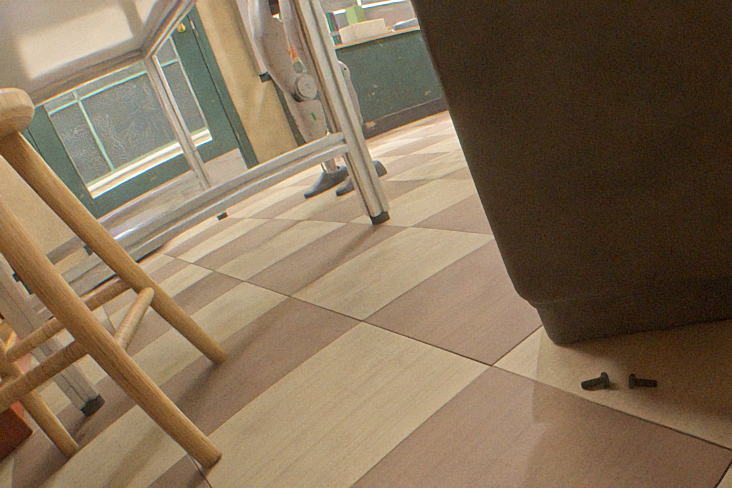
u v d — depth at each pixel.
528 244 0.390
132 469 0.486
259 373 0.605
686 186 0.365
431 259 0.802
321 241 1.020
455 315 0.636
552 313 0.515
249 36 1.907
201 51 1.785
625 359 0.518
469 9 0.236
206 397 0.583
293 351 0.635
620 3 0.247
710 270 0.440
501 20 0.245
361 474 0.435
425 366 0.554
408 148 1.827
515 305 0.634
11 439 0.577
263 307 0.784
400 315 0.661
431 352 0.575
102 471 0.493
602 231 0.390
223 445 0.495
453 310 0.648
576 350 0.540
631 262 0.422
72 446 0.533
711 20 0.261
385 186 1.330
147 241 0.631
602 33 0.261
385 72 2.357
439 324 0.624
